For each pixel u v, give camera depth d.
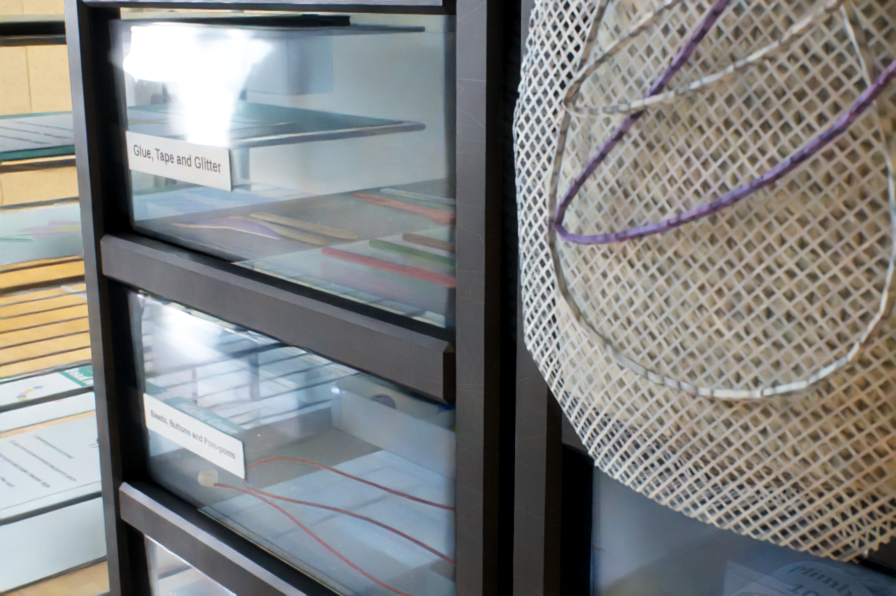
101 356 0.818
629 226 0.374
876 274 0.319
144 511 0.809
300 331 0.631
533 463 0.514
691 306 0.353
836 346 0.330
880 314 0.307
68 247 0.965
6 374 1.898
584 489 0.521
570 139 0.381
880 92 0.292
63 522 1.066
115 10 0.771
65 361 1.963
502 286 0.518
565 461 0.509
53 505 0.900
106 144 0.784
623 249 0.378
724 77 0.319
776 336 0.335
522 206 0.493
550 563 0.519
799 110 0.326
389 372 0.579
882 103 0.296
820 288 0.328
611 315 0.388
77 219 1.082
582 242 0.373
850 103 0.307
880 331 0.322
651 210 0.365
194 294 0.708
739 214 0.341
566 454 0.508
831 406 0.336
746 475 0.357
